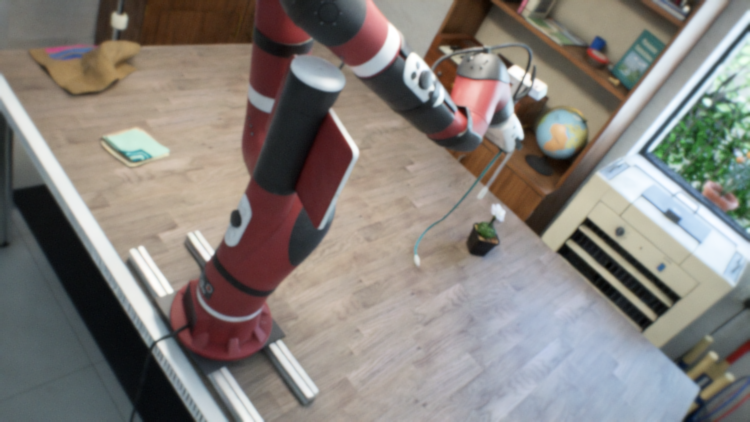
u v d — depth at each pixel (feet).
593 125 7.959
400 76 2.802
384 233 5.473
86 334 6.189
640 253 6.492
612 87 6.760
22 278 6.345
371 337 4.477
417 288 5.103
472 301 5.281
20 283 6.293
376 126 6.879
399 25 9.854
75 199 4.275
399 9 9.776
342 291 4.705
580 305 5.936
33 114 4.711
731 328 7.353
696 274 6.159
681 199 7.529
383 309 4.748
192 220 4.593
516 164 7.543
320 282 4.677
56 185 4.303
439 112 3.075
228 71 6.418
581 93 7.971
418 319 4.829
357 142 6.446
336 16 2.457
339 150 2.698
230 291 3.417
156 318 3.840
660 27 7.103
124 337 5.515
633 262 6.938
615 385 5.248
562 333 5.481
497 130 3.974
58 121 4.772
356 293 4.754
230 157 5.352
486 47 3.400
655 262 6.410
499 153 4.464
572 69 7.979
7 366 5.610
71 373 5.823
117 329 5.545
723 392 7.252
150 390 5.247
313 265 4.784
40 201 6.247
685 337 7.778
